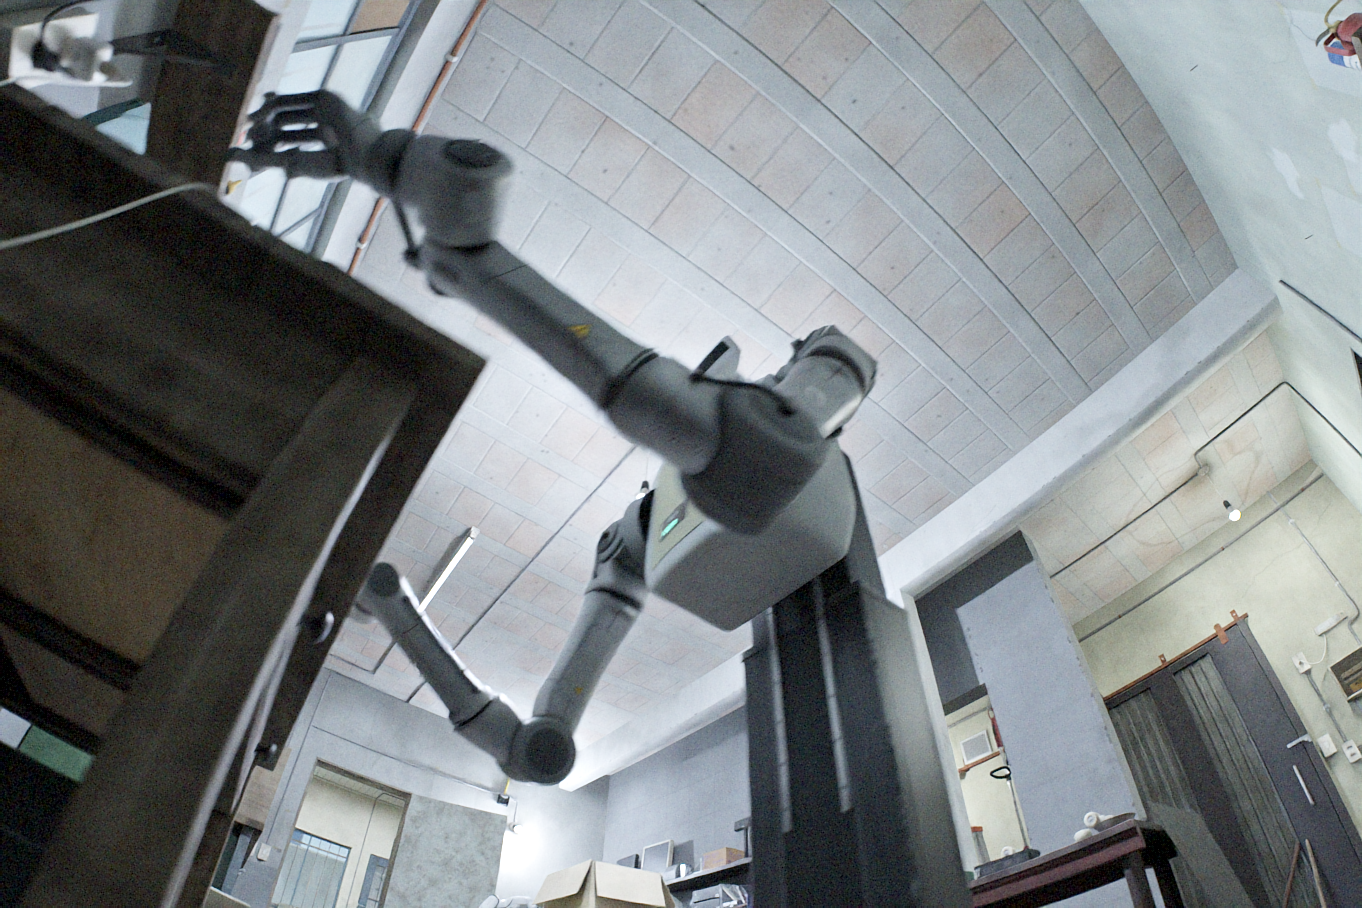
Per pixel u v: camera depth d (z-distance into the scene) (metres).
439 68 1.844
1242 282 2.271
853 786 0.630
